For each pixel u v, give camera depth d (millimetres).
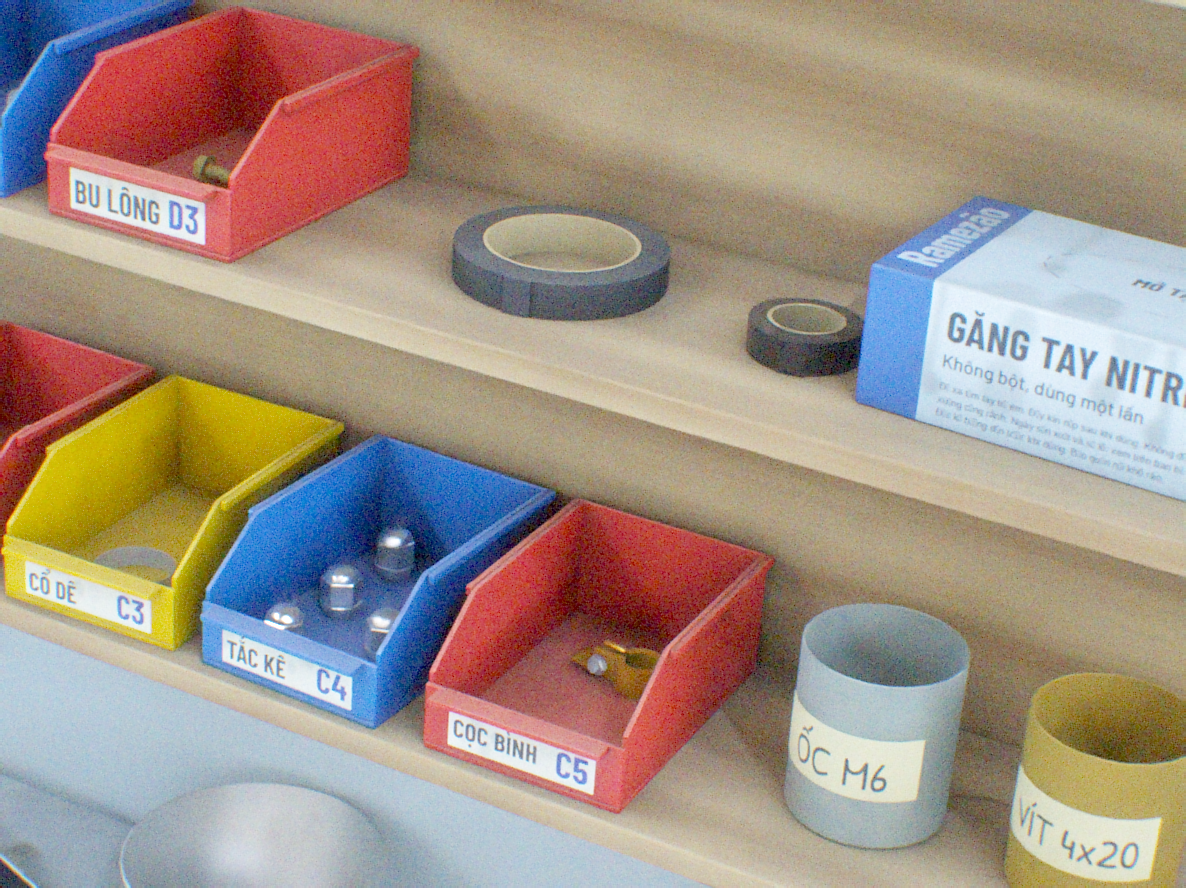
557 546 1404
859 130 1277
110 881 1643
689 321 1243
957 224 1192
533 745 1283
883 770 1240
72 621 1411
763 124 1302
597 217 1310
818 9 1265
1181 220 1212
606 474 1427
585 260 1308
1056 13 1206
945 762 1258
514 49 1358
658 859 1260
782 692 1394
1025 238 1181
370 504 1487
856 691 1226
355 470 1461
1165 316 1104
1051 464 1123
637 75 1327
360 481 1469
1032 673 1339
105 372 1566
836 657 1303
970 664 1356
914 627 1295
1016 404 1124
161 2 1417
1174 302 1120
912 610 1292
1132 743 1257
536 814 1288
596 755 1252
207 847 1613
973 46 1232
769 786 1308
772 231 1321
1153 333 1086
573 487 1442
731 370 1193
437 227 1336
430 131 1403
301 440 1510
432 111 1398
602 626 1439
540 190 1382
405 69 1373
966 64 1237
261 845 1624
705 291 1280
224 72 1418
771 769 1323
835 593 1381
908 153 1268
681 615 1419
